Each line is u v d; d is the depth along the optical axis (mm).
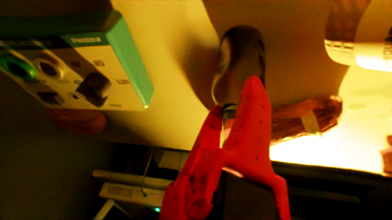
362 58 133
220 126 166
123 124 362
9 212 715
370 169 327
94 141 1081
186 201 101
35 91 260
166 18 200
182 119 319
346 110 245
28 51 209
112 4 199
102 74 215
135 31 218
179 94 278
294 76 223
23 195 741
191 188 99
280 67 218
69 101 263
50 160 827
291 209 3131
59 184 877
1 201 690
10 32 201
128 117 342
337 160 326
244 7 180
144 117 334
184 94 276
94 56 198
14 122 435
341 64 202
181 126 334
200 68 238
